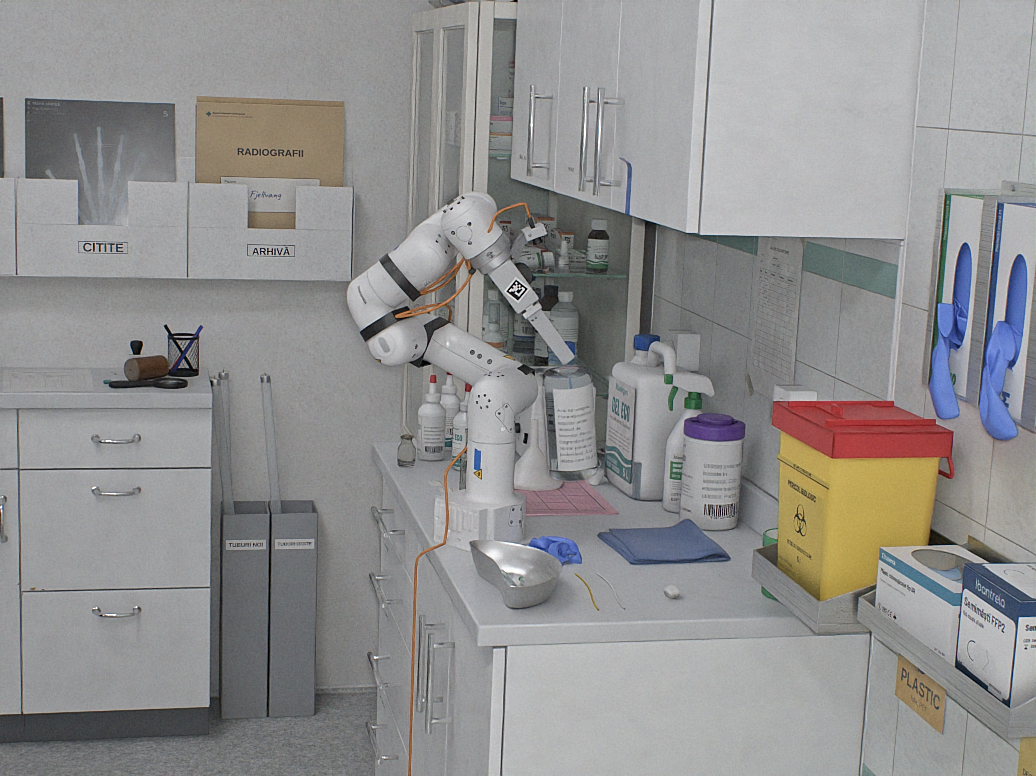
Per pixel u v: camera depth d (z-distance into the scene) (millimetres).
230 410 4349
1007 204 1933
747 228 2336
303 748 4169
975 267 2008
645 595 2534
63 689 4061
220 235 4186
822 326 2671
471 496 2763
